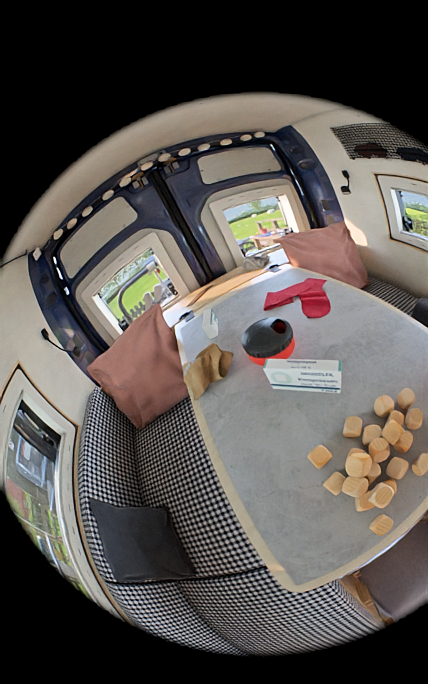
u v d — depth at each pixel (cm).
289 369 28.0
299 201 78.2
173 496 48.7
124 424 68.9
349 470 17.7
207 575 27.4
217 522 40.2
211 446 31.1
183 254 77.5
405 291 74.1
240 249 92.5
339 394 29.0
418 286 62.9
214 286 80.7
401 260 62.8
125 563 15.7
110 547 17.1
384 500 13.3
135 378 61.4
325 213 78.1
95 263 51.5
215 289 77.3
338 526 16.6
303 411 29.5
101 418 55.4
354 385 28.9
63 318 47.7
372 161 21.1
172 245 71.4
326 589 17.7
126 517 30.0
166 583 20.7
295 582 11.9
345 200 60.5
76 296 54.9
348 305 41.8
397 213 42.3
